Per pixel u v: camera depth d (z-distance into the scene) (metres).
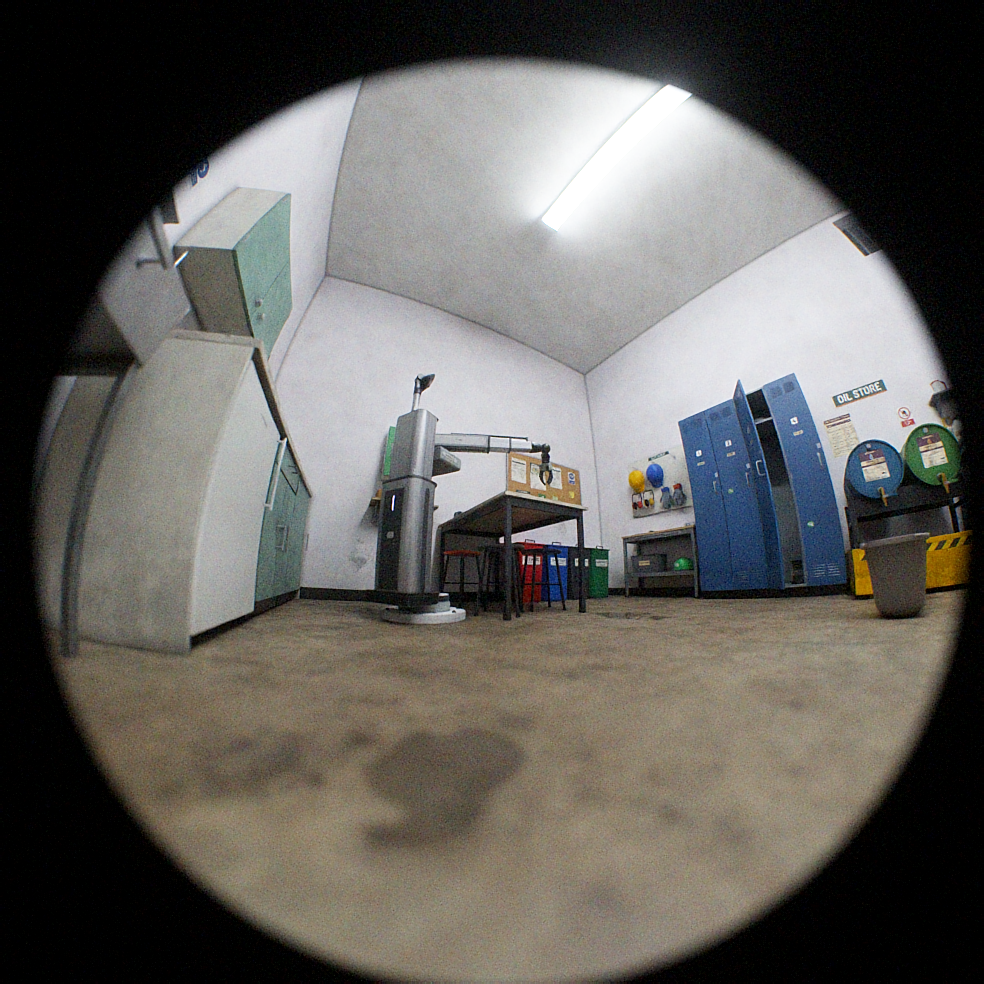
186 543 0.466
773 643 0.620
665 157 1.159
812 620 0.774
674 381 2.982
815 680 0.334
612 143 1.111
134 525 0.392
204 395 0.513
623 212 1.798
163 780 0.115
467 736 0.341
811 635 0.600
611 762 0.266
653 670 0.583
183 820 0.090
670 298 2.727
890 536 1.104
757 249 1.723
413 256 2.380
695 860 0.111
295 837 0.128
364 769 0.242
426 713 0.405
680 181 1.339
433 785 0.232
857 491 1.076
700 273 2.272
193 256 0.497
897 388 0.962
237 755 0.201
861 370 1.214
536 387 3.775
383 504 1.440
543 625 1.337
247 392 0.642
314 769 0.222
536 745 0.319
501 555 3.029
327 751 0.262
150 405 0.425
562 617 1.611
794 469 1.574
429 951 0.062
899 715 0.138
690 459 2.400
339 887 0.096
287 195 0.655
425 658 0.731
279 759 0.221
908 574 0.439
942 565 0.506
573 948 0.064
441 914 0.090
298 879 0.091
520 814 0.194
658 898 0.088
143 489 0.412
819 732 0.200
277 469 1.023
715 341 2.468
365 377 2.554
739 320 2.180
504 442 1.812
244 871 0.078
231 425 0.592
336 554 2.205
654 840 0.142
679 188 1.409
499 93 0.817
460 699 0.471
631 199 1.647
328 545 2.182
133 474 0.397
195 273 0.566
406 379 2.787
